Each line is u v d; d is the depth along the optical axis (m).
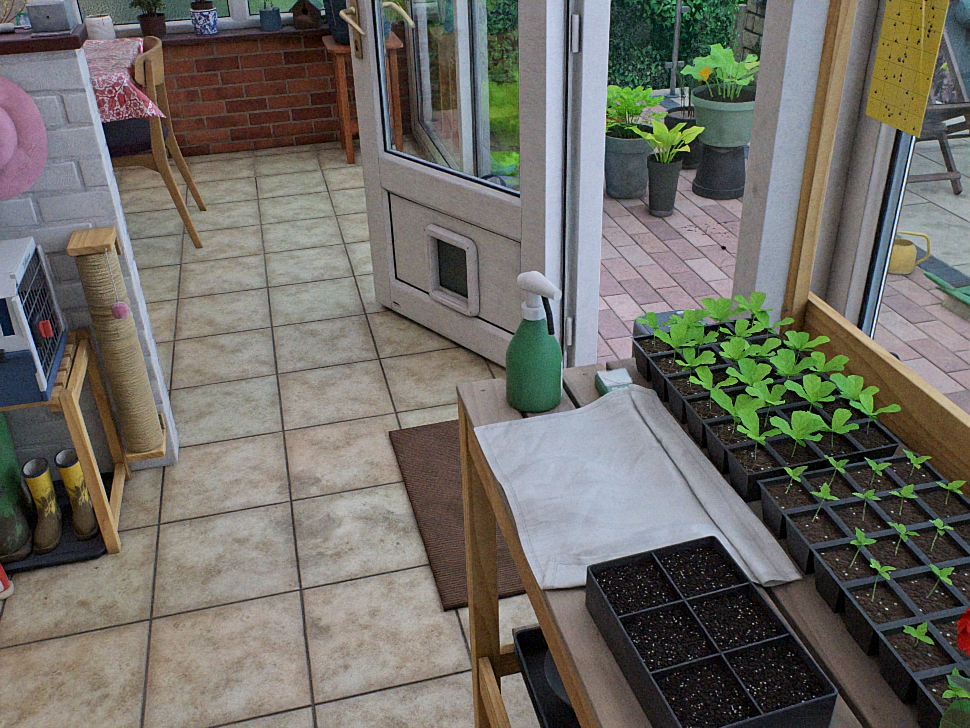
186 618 2.052
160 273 3.653
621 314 3.244
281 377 2.937
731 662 0.844
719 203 4.144
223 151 4.981
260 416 2.747
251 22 4.829
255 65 4.806
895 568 0.877
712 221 3.957
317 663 1.931
